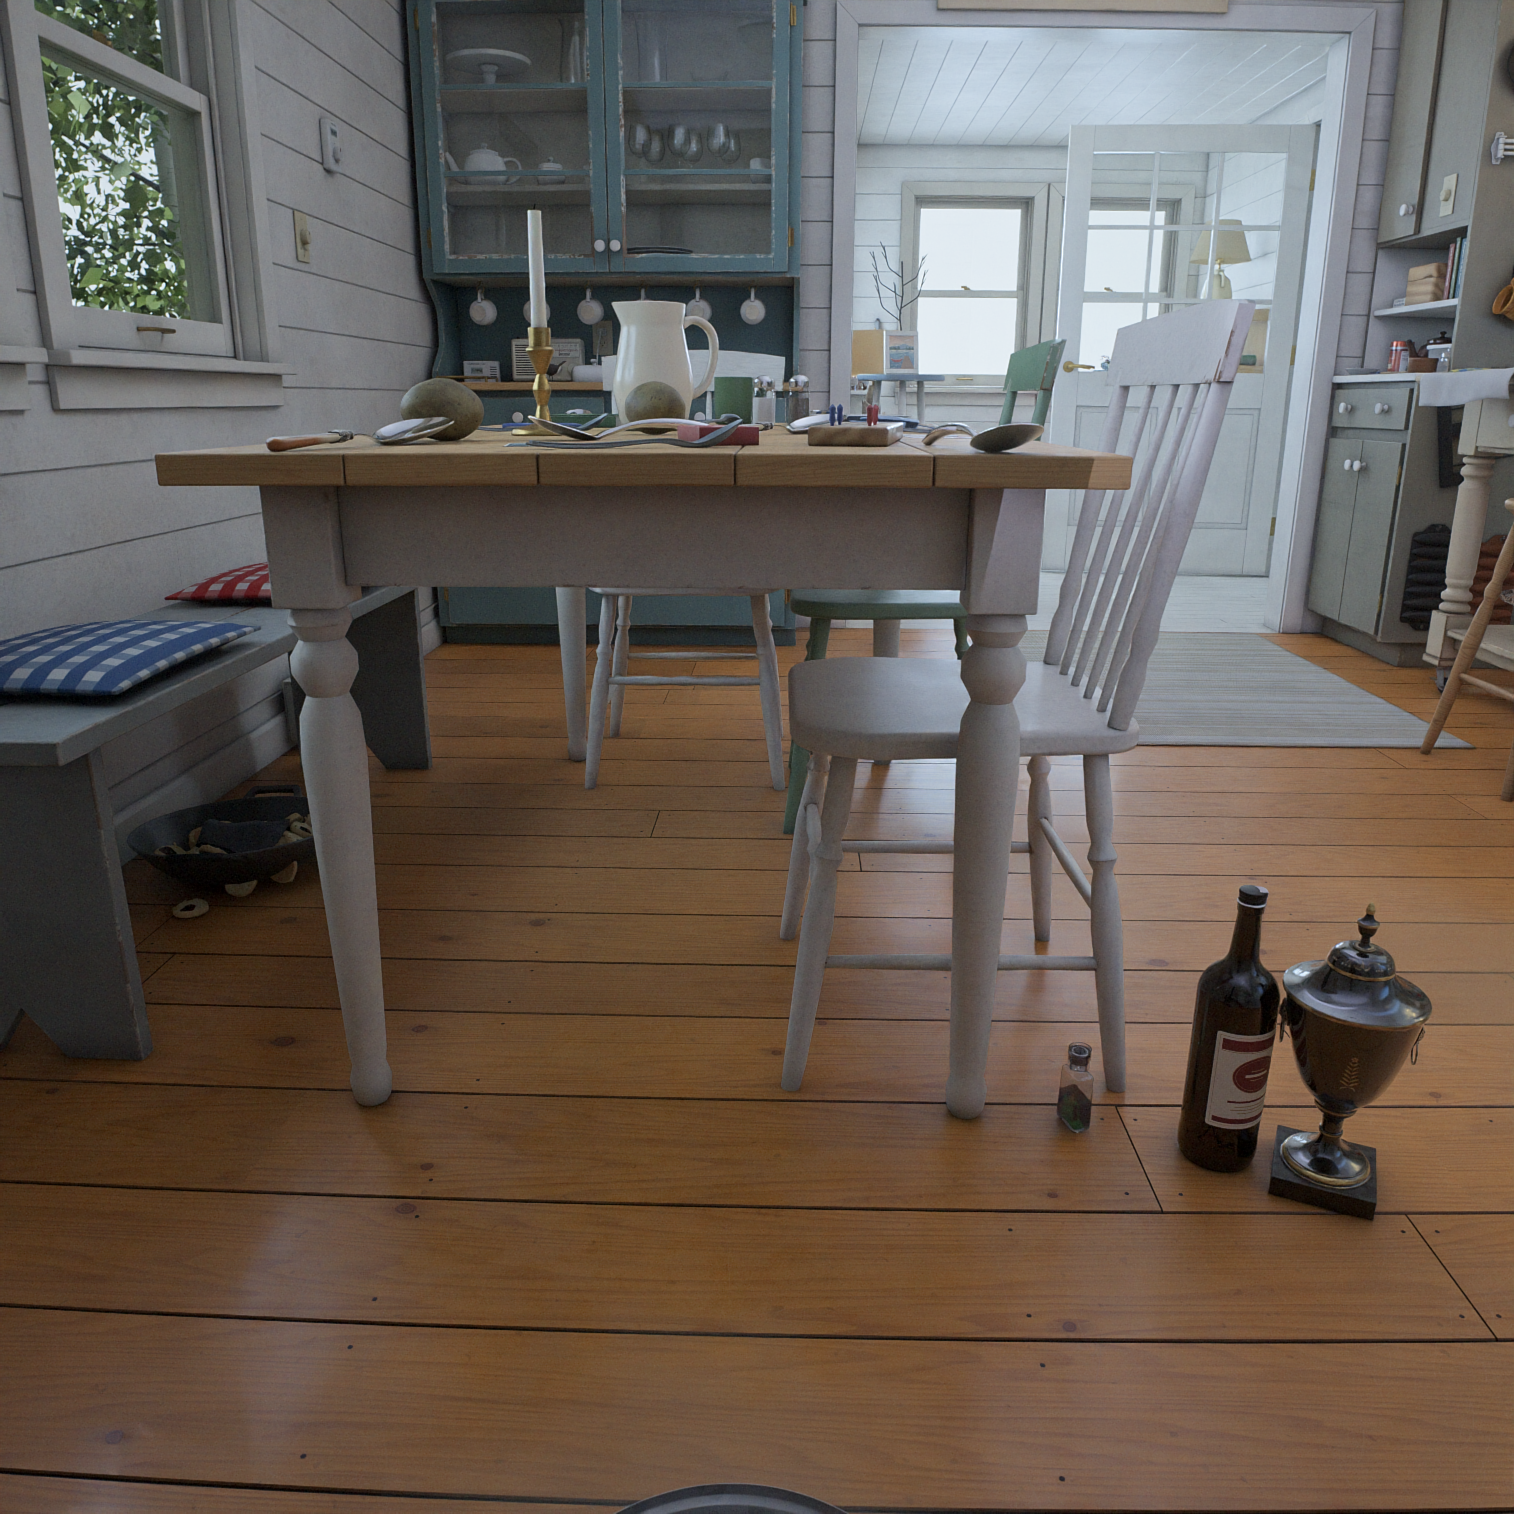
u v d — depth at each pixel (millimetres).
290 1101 1361
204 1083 1394
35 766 1328
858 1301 1062
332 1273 1089
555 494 1149
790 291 3913
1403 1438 910
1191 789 2490
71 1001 1418
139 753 2124
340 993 1310
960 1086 1324
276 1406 939
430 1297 1062
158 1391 950
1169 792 2469
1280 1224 1160
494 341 3984
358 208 3147
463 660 3697
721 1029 1530
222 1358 987
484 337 3981
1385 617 3608
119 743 2059
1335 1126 1196
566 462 1037
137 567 2108
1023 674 1181
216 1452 895
